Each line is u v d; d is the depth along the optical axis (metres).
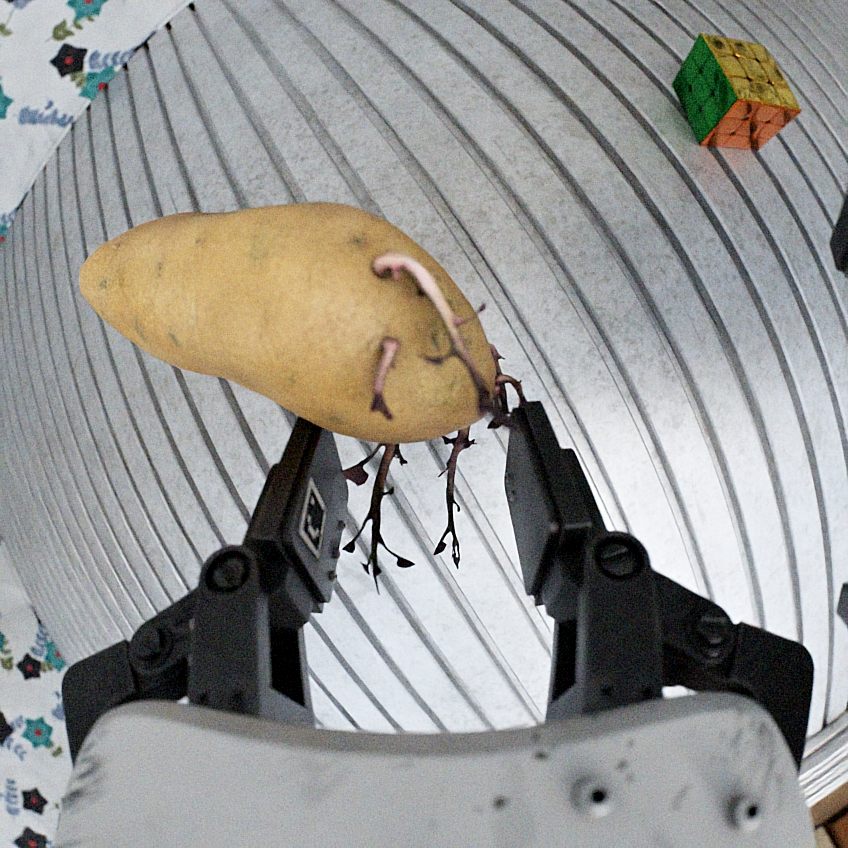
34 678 0.320
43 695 0.316
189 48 0.231
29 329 0.307
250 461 0.249
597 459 0.211
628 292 0.193
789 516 0.182
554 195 0.195
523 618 0.224
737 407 0.186
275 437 0.243
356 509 0.237
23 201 0.305
